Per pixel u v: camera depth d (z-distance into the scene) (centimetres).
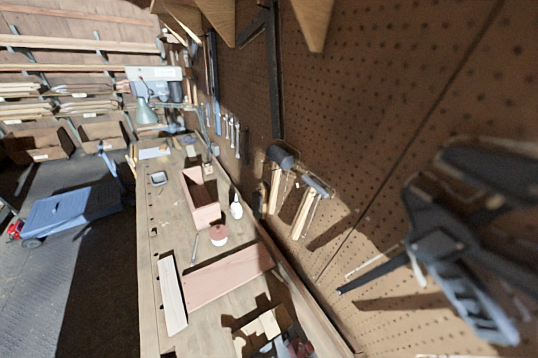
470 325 22.2
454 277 23.3
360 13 29.1
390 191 32.8
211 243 85.5
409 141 28.1
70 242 162.5
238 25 64.2
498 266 19.5
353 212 41.6
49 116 232.5
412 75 25.5
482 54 19.3
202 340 55.7
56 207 174.8
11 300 121.2
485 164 18.8
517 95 18.0
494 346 26.1
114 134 314.6
